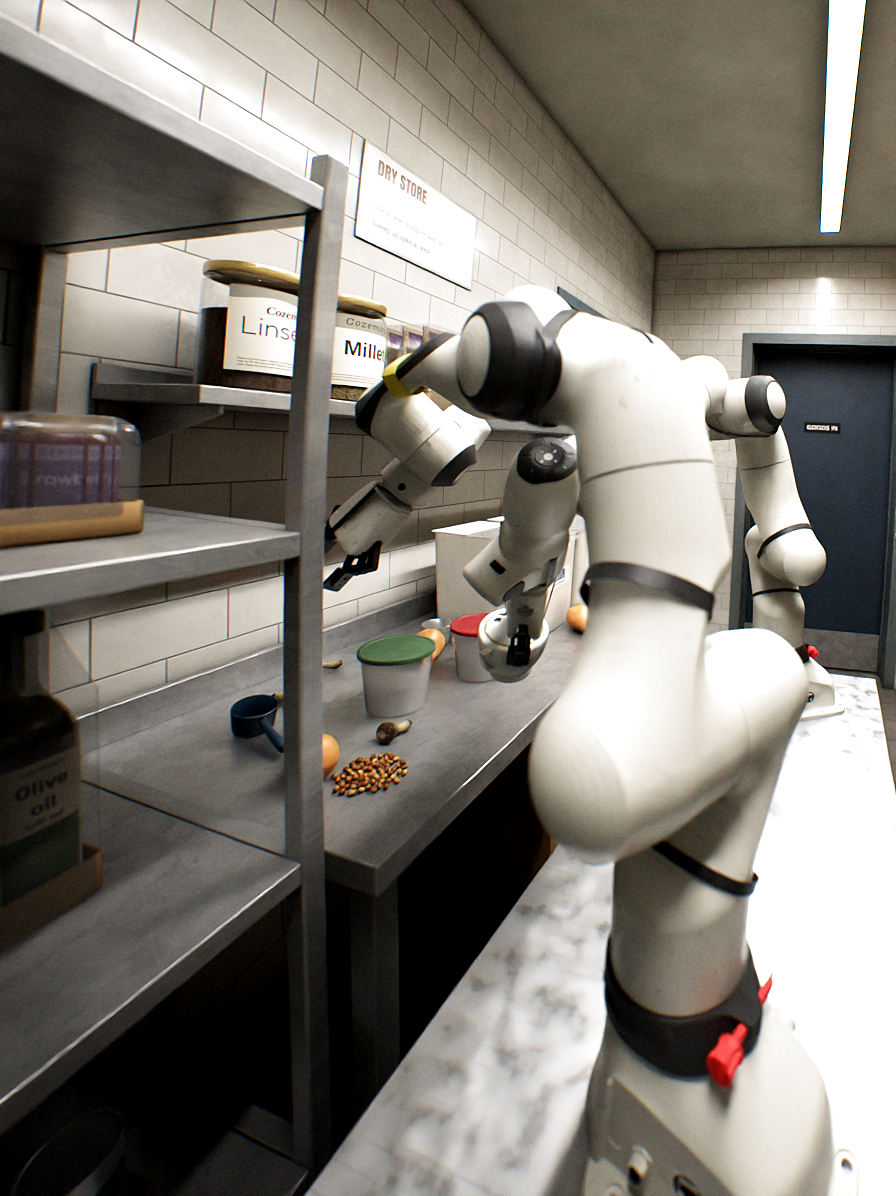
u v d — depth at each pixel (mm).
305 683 496
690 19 1442
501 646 723
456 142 1426
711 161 2231
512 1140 339
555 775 278
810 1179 295
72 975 355
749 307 3214
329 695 904
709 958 328
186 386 635
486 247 1607
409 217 1269
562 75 1701
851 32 1373
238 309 715
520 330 399
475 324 408
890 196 2439
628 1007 330
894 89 1688
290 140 950
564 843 276
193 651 824
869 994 461
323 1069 504
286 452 989
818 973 482
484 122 1542
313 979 496
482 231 1580
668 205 2682
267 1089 784
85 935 387
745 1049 327
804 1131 310
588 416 384
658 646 324
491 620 766
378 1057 568
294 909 491
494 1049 398
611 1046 338
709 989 329
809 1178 295
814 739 935
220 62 813
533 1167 325
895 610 2997
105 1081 536
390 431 692
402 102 1218
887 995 460
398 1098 357
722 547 380
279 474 976
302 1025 489
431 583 1430
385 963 582
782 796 766
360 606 1183
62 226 533
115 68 678
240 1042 847
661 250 3332
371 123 1134
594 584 366
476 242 1555
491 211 1617
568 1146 338
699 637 335
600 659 325
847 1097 376
